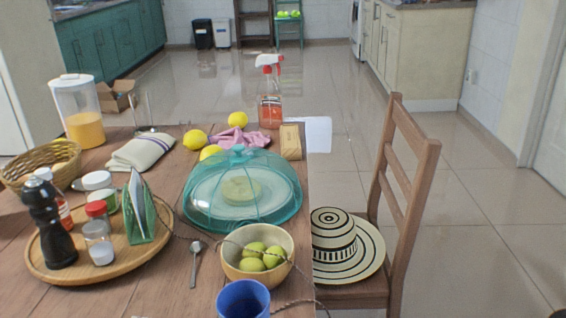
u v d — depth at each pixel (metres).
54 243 0.766
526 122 2.508
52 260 0.776
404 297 1.702
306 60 5.468
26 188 0.721
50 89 3.240
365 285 1.161
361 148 2.987
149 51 5.750
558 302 1.647
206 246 0.879
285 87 4.418
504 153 2.781
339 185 2.532
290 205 0.956
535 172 2.569
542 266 1.830
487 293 1.703
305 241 0.879
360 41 5.100
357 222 1.416
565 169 2.288
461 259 1.892
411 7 3.191
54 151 1.233
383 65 3.913
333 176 2.636
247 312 0.643
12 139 3.008
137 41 5.352
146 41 5.647
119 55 4.787
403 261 1.086
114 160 1.217
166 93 4.414
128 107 4.023
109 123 3.675
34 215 0.736
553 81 2.358
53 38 3.298
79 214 0.957
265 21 6.388
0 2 2.726
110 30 4.593
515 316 1.594
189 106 3.997
